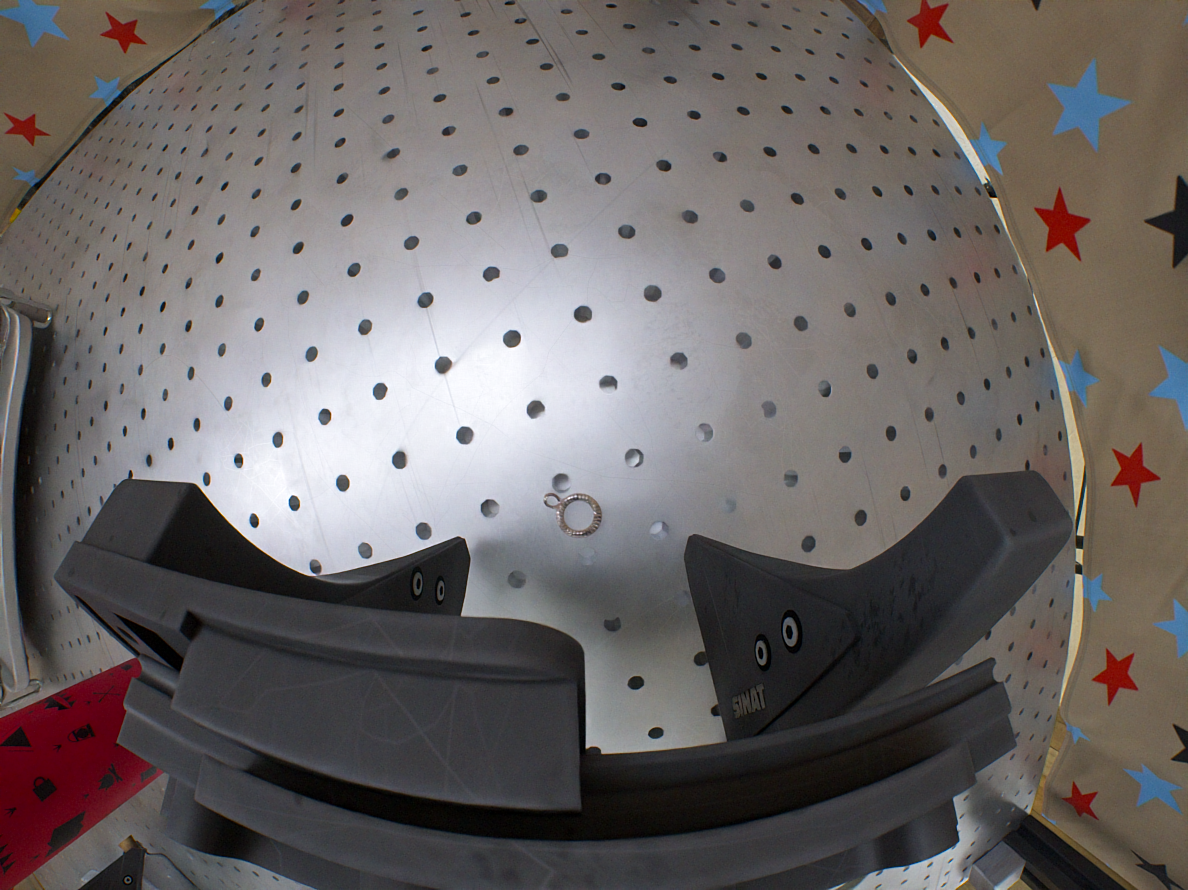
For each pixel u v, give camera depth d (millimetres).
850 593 59
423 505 152
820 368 158
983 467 162
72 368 141
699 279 157
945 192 164
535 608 153
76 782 53
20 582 132
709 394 156
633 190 156
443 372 164
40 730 51
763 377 157
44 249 137
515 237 154
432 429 152
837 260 159
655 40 158
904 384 160
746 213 158
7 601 105
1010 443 163
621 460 155
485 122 154
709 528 156
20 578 132
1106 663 134
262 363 150
